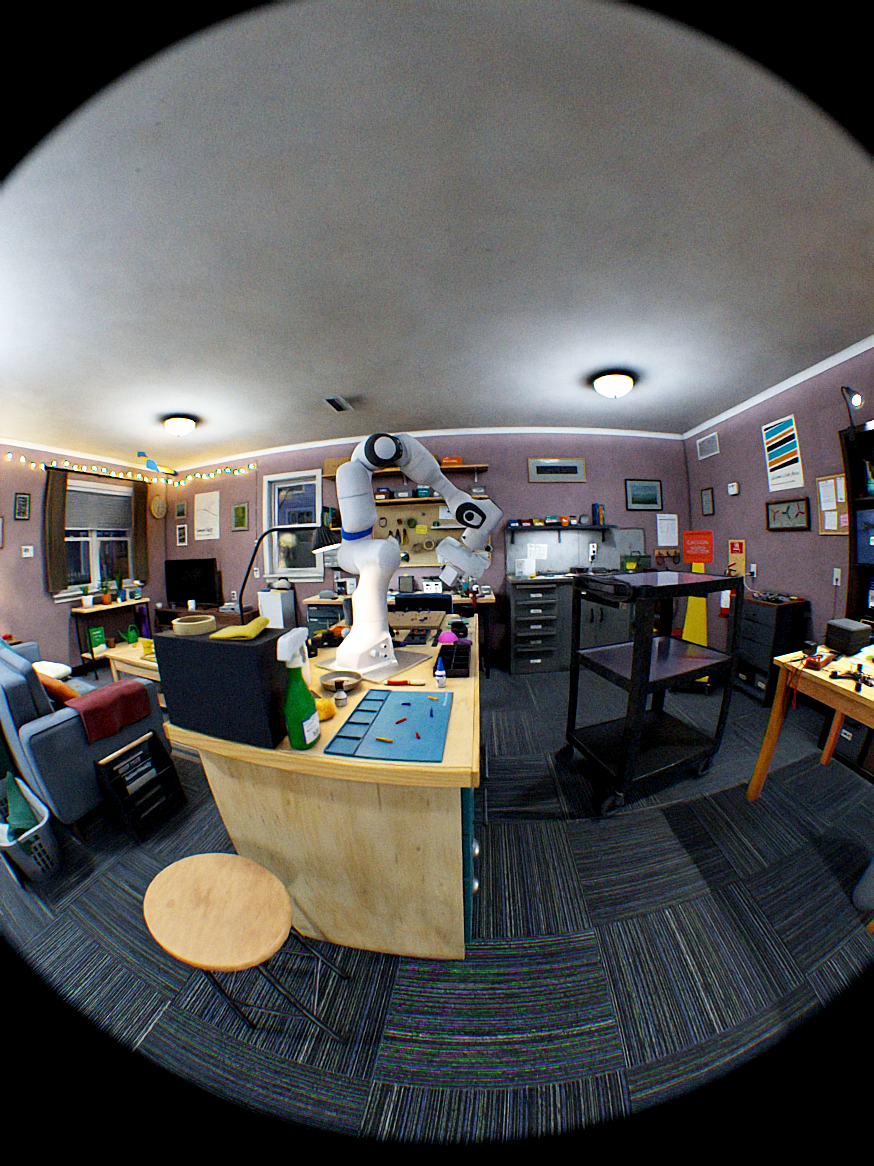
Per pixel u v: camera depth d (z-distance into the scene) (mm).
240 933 308
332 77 255
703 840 942
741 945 365
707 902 625
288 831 636
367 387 2515
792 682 936
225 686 579
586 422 3390
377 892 630
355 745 622
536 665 3264
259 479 3912
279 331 1593
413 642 1380
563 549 3692
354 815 618
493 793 1567
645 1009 293
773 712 1058
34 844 343
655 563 3628
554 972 538
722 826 975
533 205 845
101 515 2910
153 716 1346
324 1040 259
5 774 502
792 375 1603
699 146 360
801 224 435
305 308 1433
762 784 1037
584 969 524
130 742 1145
